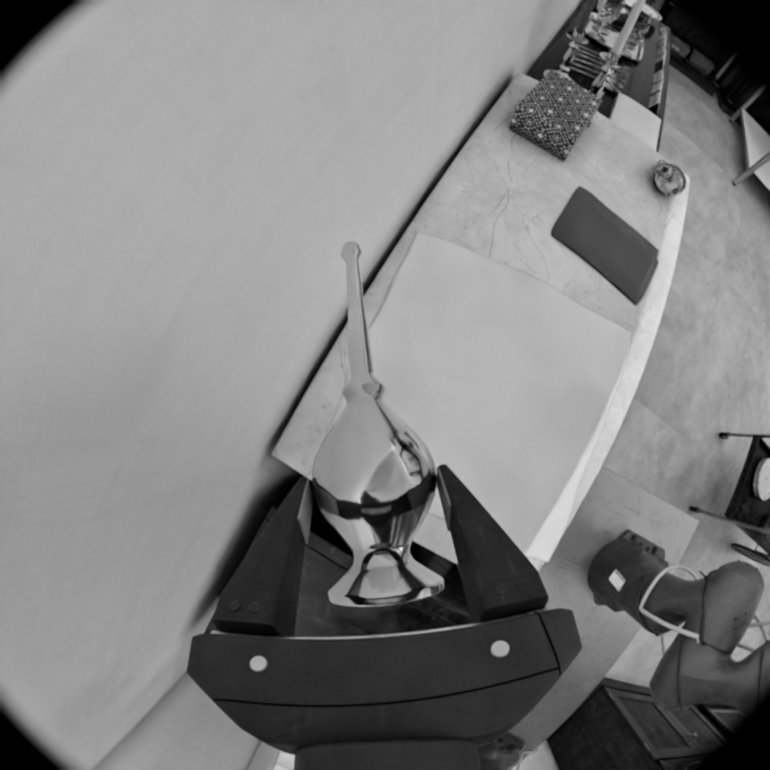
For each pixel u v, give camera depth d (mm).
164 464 288
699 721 818
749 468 971
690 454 1310
